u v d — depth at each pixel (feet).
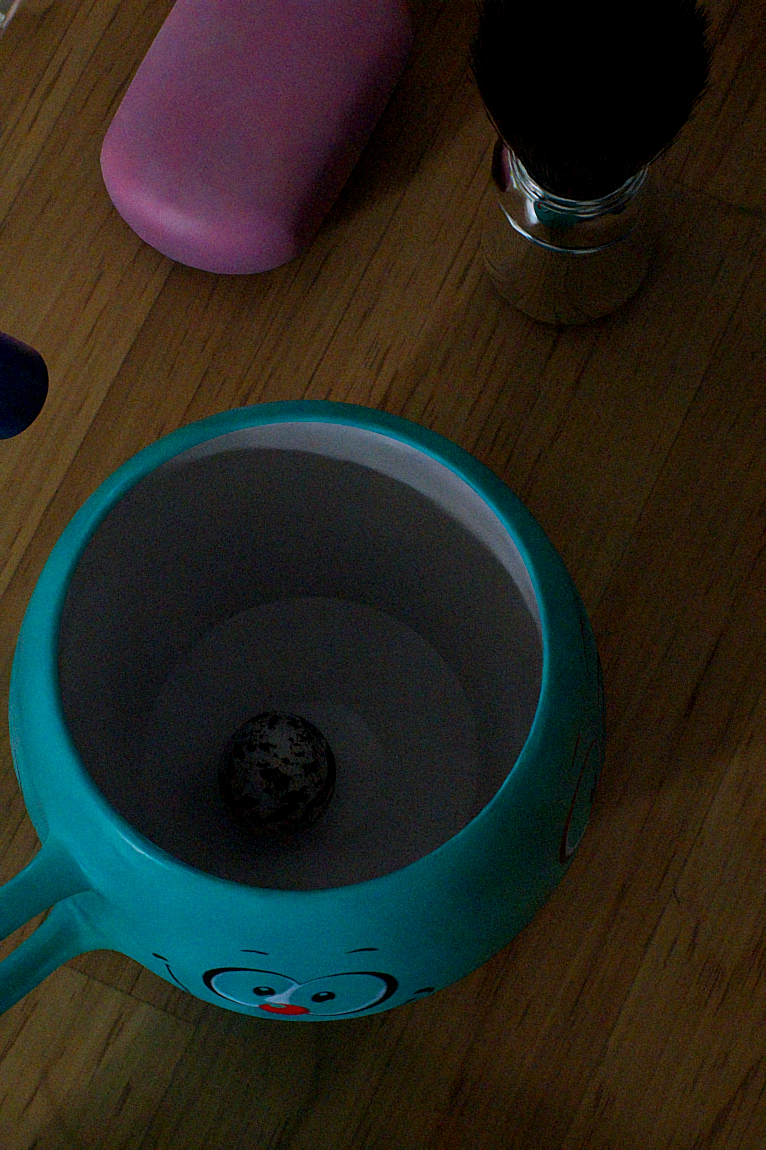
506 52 2.154
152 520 2.211
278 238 2.439
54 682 2.055
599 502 2.464
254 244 2.437
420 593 2.324
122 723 2.298
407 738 2.381
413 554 2.286
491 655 2.284
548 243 2.363
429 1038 2.348
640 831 2.391
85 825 2.047
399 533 2.272
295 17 2.468
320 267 2.520
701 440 2.479
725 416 2.484
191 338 2.503
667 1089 2.337
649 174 2.332
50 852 2.087
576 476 2.470
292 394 2.490
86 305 2.511
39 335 2.504
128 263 2.521
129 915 2.105
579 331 2.504
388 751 2.388
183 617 2.332
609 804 2.397
